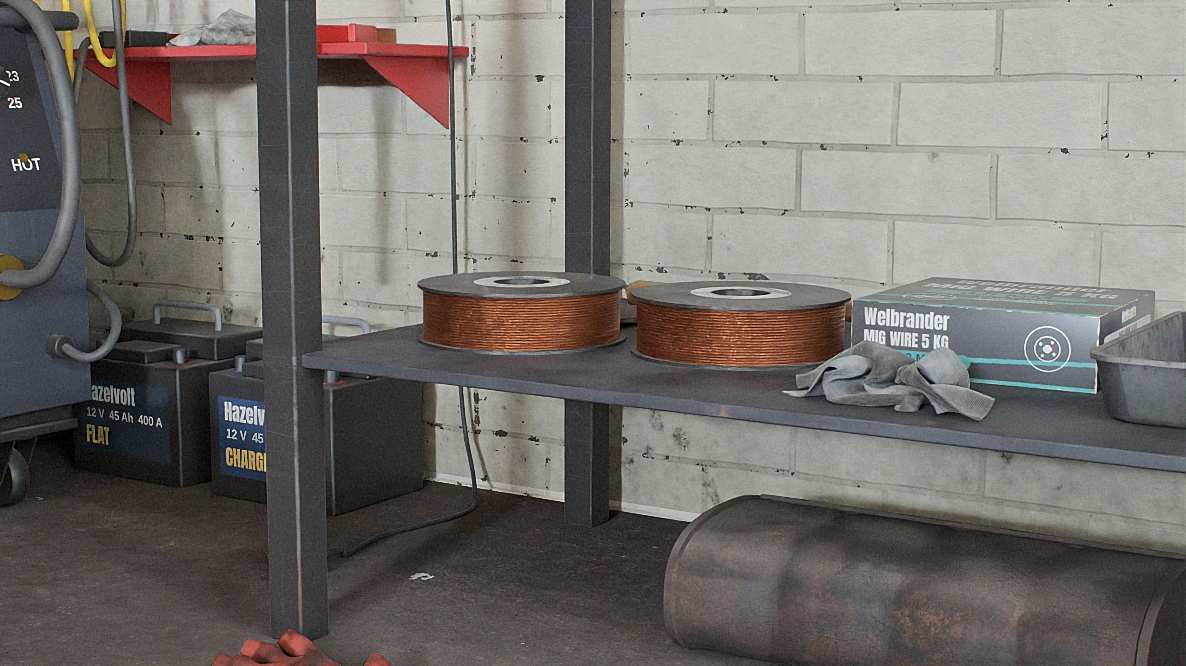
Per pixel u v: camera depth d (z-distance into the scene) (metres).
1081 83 1.655
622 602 1.653
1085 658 1.256
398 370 1.426
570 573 1.753
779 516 1.494
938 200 1.752
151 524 1.941
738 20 1.852
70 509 2.008
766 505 1.535
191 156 2.336
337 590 1.688
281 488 1.504
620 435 2.004
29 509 2.006
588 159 1.875
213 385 2.061
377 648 1.511
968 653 1.306
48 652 1.491
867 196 1.794
